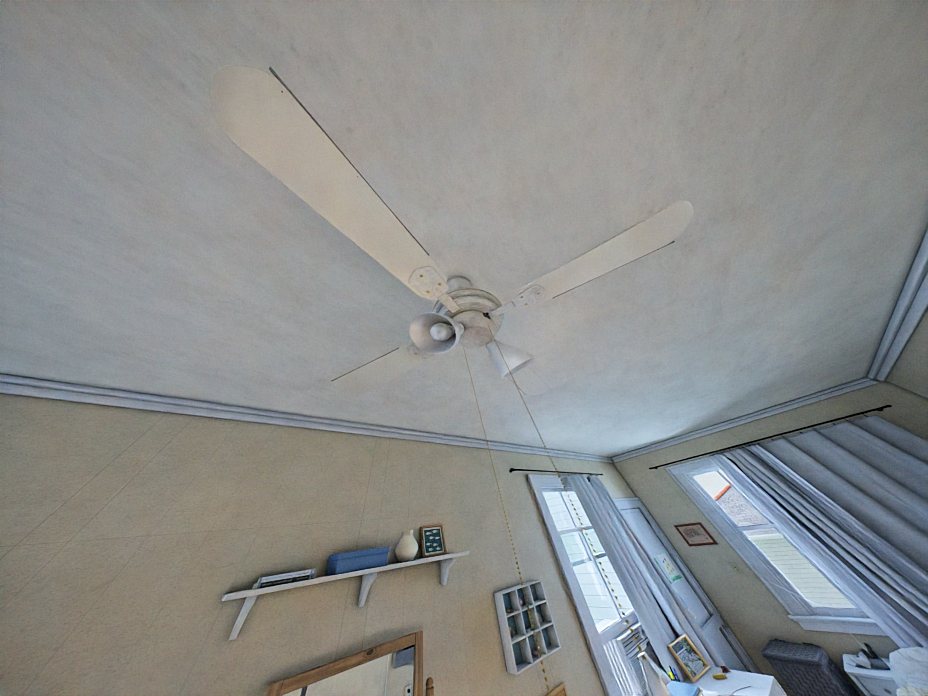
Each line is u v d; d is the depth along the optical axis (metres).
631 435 3.333
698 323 1.489
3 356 1.045
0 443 1.000
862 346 2.036
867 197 0.967
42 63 0.498
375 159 0.684
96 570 0.912
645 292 1.225
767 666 2.404
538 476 2.782
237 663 0.931
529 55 0.571
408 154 0.685
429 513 1.783
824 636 2.253
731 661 2.353
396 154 0.681
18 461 0.992
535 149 0.712
